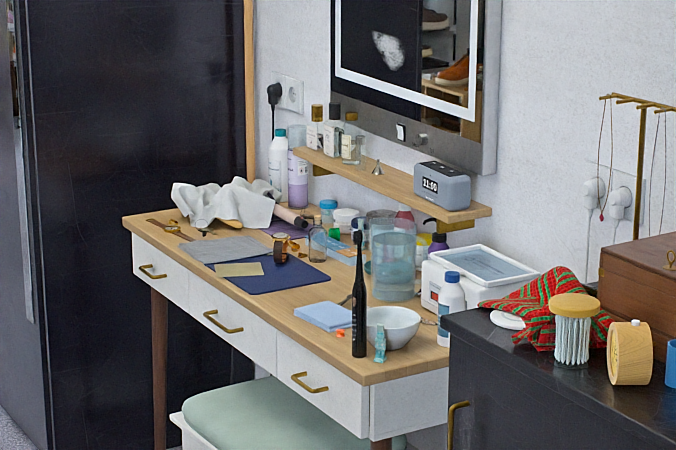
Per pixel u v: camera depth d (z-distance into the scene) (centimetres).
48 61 340.6
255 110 370.8
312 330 266.4
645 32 239.1
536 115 268.4
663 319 206.3
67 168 350.2
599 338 210.3
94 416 371.9
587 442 200.1
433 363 253.6
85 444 372.7
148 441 382.4
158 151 361.7
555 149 265.0
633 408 192.4
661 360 208.0
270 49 358.4
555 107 263.1
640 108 221.0
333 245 308.2
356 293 249.9
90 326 364.6
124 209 361.0
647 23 238.4
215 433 291.9
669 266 206.1
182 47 357.7
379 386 250.2
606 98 227.8
